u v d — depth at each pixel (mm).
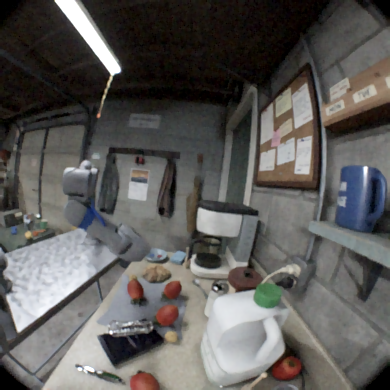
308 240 345
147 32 826
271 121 619
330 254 251
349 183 149
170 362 196
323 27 161
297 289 286
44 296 231
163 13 618
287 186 470
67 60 929
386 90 66
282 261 446
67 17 352
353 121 183
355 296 136
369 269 129
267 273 522
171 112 1955
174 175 2017
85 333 203
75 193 282
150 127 1961
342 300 166
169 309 322
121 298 385
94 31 458
